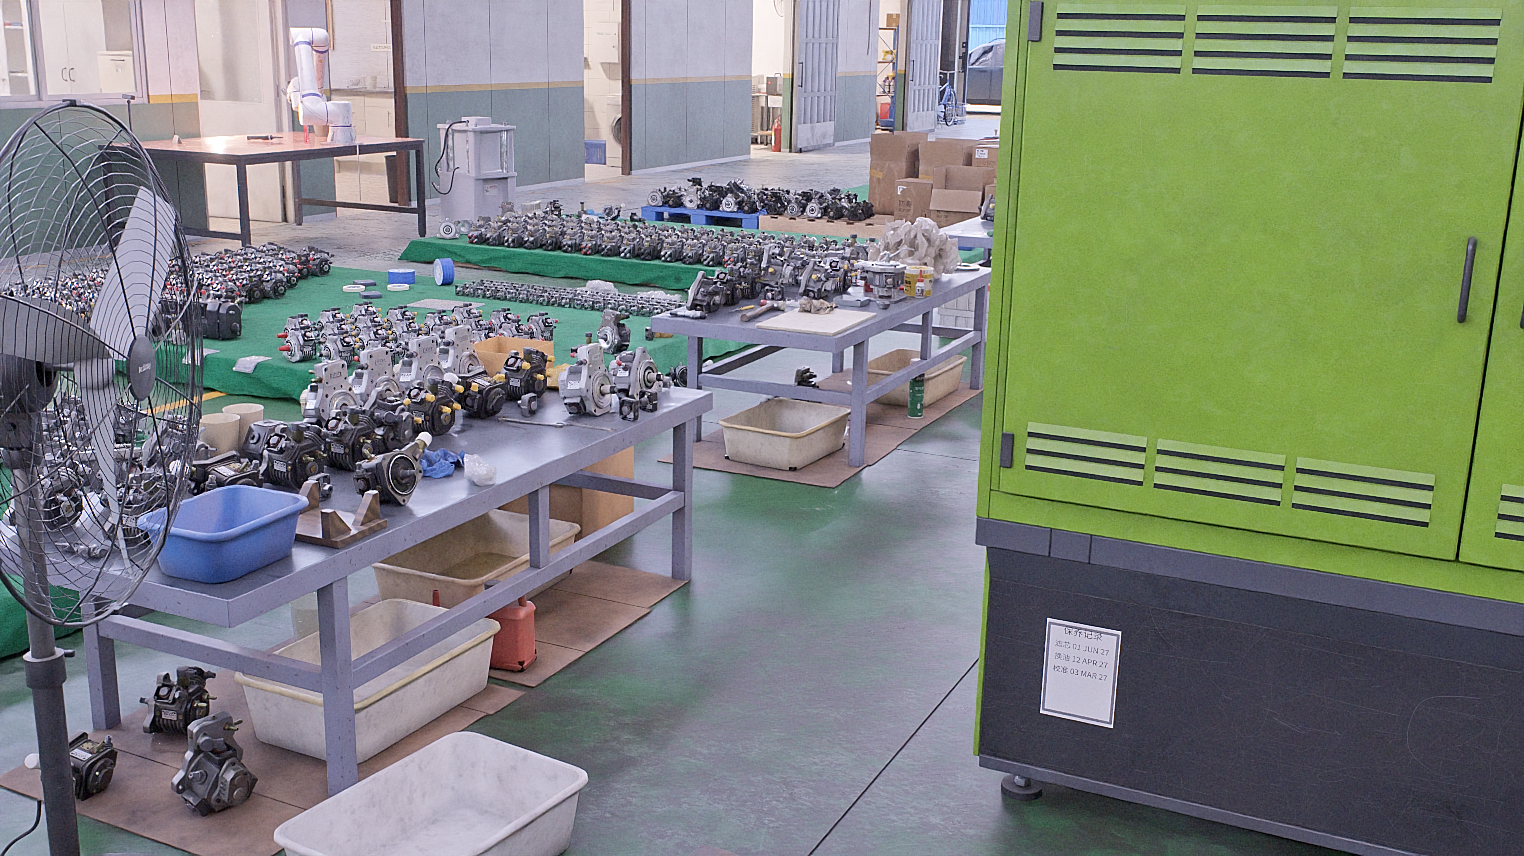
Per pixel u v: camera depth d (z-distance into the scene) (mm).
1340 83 2526
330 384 3794
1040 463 2904
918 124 24634
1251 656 2878
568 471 3737
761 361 7421
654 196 12706
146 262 2541
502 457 3684
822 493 5306
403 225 12189
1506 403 2523
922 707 3629
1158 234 2713
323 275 8750
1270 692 2878
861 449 5608
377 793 2930
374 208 11653
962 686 3752
